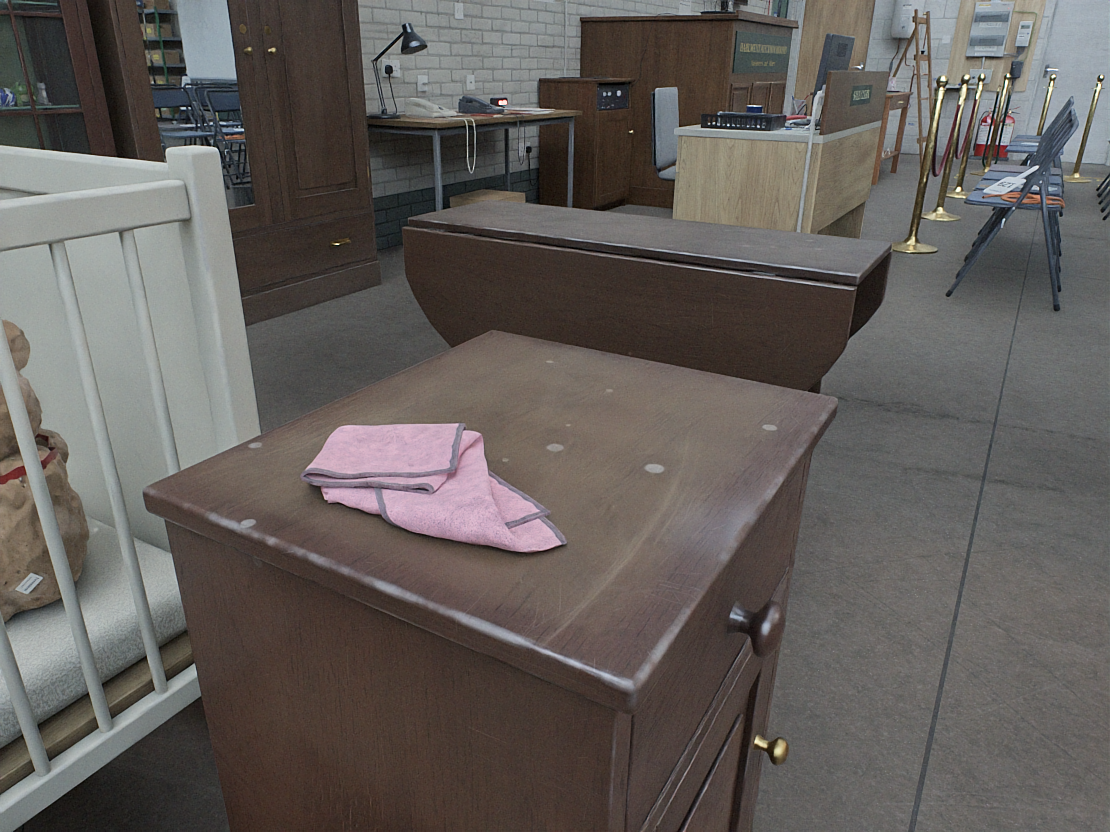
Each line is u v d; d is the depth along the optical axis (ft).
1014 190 13.291
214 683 1.914
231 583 1.718
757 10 30.685
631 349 4.834
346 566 1.445
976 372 9.639
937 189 24.249
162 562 3.393
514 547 1.454
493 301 5.233
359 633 1.542
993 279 13.925
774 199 12.197
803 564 5.872
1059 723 4.472
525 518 1.561
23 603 3.013
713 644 1.733
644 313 4.707
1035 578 5.746
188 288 2.954
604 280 4.766
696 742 1.794
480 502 1.497
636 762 1.414
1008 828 3.849
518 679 1.353
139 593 2.888
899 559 5.947
